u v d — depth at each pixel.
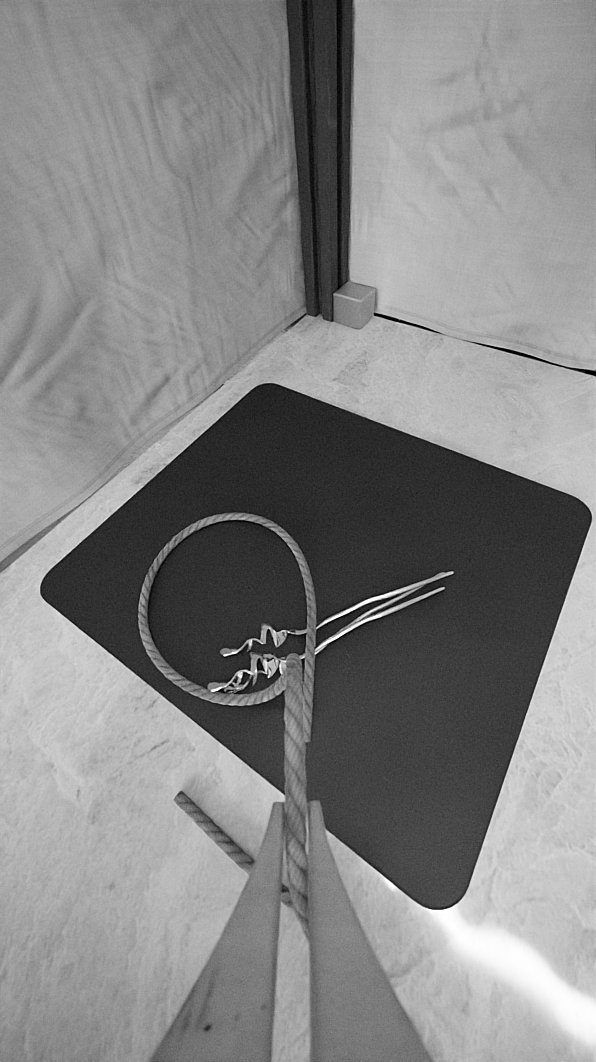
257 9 0.326
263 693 0.235
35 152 0.250
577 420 0.402
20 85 0.233
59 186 0.267
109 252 0.309
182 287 0.369
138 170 0.298
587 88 0.309
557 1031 0.183
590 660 0.272
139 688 0.277
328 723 0.255
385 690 0.264
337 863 0.220
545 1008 0.187
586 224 0.363
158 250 0.336
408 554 0.321
